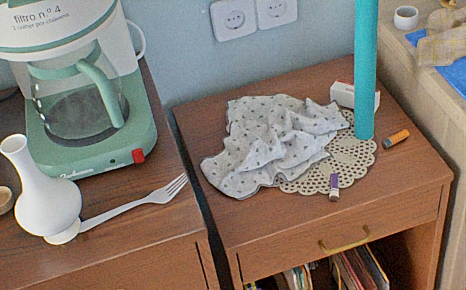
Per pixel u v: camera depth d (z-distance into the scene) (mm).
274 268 1064
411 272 1329
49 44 769
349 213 1024
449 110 1031
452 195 1115
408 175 1051
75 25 771
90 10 777
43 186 794
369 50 986
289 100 1201
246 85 1268
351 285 1299
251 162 1074
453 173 1043
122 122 877
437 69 1064
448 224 1166
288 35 1259
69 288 854
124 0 1104
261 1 1175
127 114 960
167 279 906
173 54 1206
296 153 1085
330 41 1301
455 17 1106
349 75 1252
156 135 962
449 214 1149
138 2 1115
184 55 1215
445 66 1065
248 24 1199
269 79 1273
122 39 995
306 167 1081
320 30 1275
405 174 1053
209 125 1197
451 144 1061
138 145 921
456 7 1188
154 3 1125
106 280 867
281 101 1192
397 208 1060
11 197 897
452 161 1076
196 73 1251
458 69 1055
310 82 1251
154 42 1177
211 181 1086
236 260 1020
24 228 811
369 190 1038
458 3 1196
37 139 949
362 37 971
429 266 1222
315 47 1299
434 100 1074
